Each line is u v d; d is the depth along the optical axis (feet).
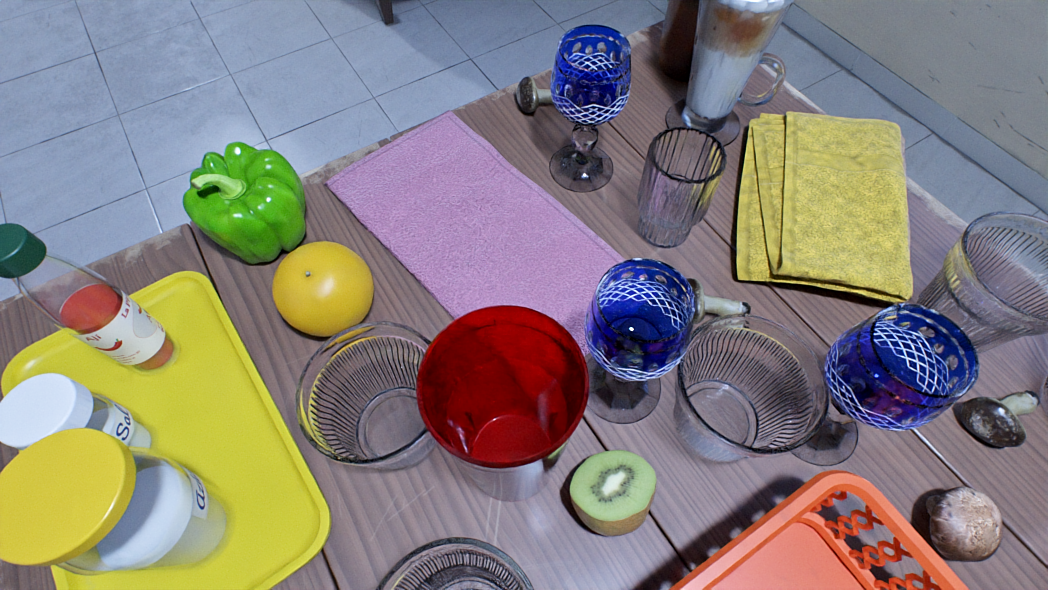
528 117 1.908
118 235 4.684
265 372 1.443
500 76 5.680
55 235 4.684
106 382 1.416
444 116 1.879
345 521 1.263
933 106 5.182
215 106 5.458
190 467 1.311
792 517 1.039
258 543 1.229
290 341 1.487
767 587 1.186
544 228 1.648
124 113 5.408
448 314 1.517
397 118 5.378
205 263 1.626
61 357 1.450
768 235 1.562
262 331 1.501
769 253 1.527
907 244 1.518
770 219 1.591
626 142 1.852
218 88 5.587
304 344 1.482
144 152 5.154
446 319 1.520
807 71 5.720
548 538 1.246
